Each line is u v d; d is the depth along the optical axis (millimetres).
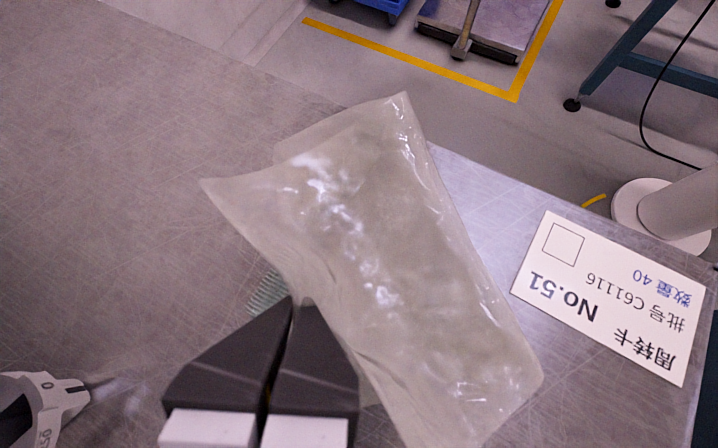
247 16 1162
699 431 260
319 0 1391
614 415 165
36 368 186
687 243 918
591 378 172
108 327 192
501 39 1156
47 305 199
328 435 82
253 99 252
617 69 1182
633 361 173
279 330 116
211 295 197
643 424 163
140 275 203
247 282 199
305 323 122
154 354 186
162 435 78
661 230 898
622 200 975
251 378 91
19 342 192
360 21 1332
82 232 216
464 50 1171
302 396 87
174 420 82
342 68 1243
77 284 203
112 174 232
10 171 237
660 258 193
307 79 1230
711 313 181
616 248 195
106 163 236
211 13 1027
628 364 173
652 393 168
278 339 111
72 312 197
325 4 1380
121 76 267
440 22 1202
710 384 269
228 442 79
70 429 174
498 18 1195
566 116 1117
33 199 227
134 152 238
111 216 220
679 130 1077
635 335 177
